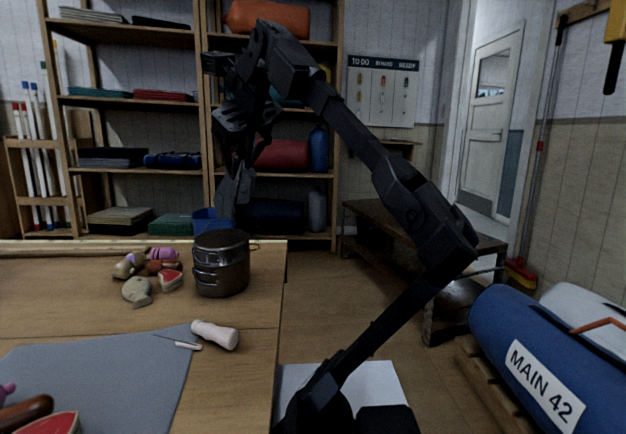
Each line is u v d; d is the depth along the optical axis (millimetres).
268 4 2203
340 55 2295
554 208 1624
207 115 2266
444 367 1409
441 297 1671
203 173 2352
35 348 475
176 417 377
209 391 416
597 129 1394
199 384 426
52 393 400
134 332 525
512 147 3692
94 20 2092
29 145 2395
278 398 595
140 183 2781
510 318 1126
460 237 265
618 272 1298
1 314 555
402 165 320
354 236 2580
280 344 1507
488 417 1167
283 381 636
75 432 338
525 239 1770
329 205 3007
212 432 360
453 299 1657
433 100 2963
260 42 380
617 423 724
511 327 1099
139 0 2476
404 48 2823
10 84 2487
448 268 290
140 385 419
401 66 2836
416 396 1245
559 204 1593
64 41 2471
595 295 1245
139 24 2095
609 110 1341
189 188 2846
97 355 468
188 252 862
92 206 2638
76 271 724
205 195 2390
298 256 2561
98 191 2716
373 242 2461
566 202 1552
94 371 438
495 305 1210
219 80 2637
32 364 445
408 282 1823
